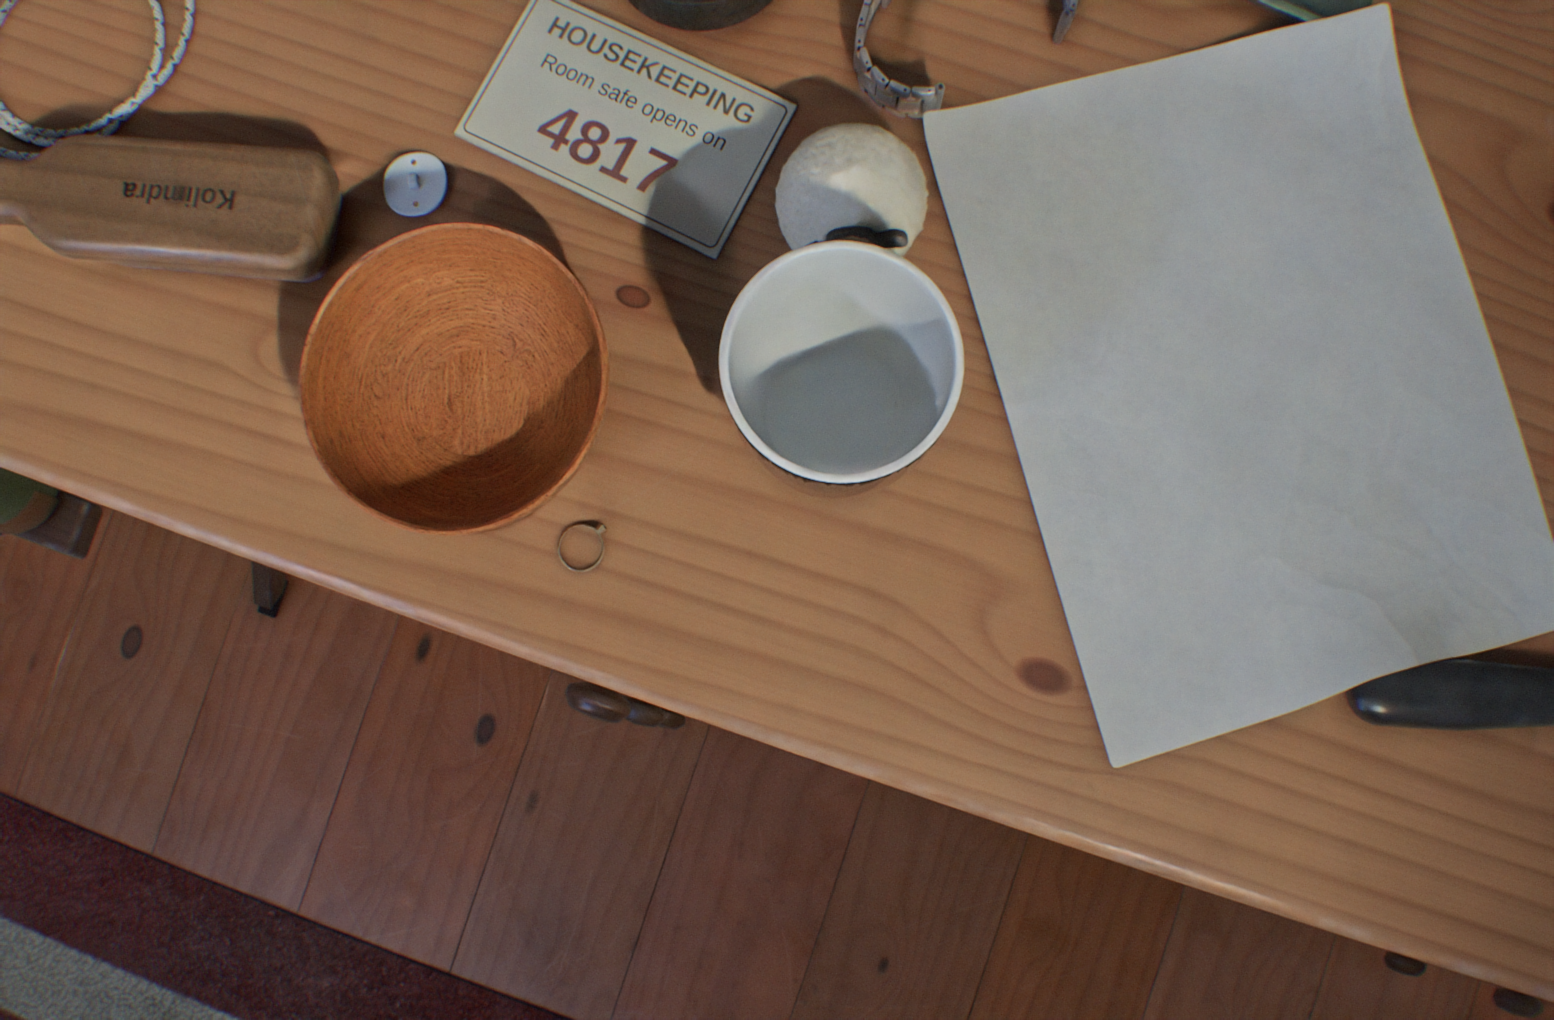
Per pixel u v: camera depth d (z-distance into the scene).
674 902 1.433
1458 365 0.606
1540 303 0.610
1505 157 0.618
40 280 0.614
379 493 0.566
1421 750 0.587
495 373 0.599
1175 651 0.592
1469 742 0.587
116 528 1.480
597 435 0.556
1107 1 0.627
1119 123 0.619
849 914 1.431
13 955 1.422
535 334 0.593
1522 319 0.609
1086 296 0.610
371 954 1.424
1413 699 0.571
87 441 0.605
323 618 1.468
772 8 0.627
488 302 0.593
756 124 0.618
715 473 0.602
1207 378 0.605
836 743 0.589
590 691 0.730
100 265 0.614
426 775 1.449
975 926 1.429
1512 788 0.585
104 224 0.581
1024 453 0.599
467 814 1.444
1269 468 0.600
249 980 1.419
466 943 1.429
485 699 1.458
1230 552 0.597
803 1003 1.421
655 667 0.592
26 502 0.938
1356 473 0.600
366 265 0.561
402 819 1.444
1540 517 0.598
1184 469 0.600
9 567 1.476
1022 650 0.593
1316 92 0.619
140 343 0.610
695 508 0.600
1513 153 0.619
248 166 0.584
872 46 0.625
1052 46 0.624
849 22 0.626
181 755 1.452
